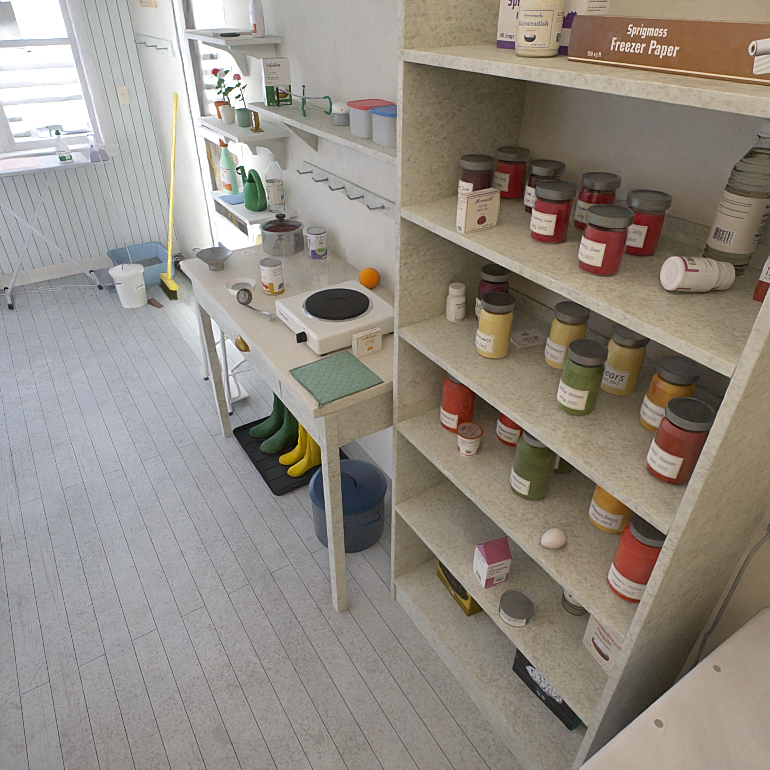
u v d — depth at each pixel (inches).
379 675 72.10
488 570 58.66
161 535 90.45
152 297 159.61
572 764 59.60
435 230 46.52
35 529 91.43
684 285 34.71
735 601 48.81
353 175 80.68
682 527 34.82
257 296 79.97
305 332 66.91
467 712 68.43
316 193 91.91
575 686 52.03
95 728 66.92
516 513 52.32
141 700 69.55
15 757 64.40
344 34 71.94
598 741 51.30
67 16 146.24
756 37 26.84
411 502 70.56
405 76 44.21
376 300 72.38
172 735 66.30
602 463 40.42
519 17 37.16
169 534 90.61
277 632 76.88
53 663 73.34
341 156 81.55
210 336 97.79
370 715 68.14
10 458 105.16
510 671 67.69
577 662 53.87
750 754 34.11
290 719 67.76
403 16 41.95
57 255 167.68
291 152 95.04
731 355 29.78
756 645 39.75
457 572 62.14
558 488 54.93
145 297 155.68
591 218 36.37
